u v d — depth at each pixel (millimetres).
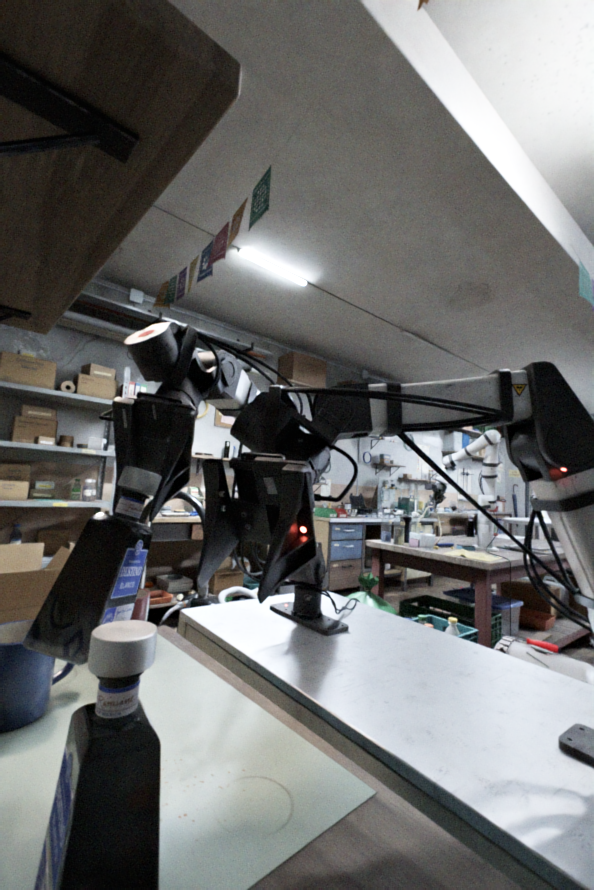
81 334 3166
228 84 213
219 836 336
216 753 435
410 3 1282
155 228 2563
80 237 355
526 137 1767
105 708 259
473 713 567
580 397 5941
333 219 2363
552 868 344
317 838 341
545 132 1739
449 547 2623
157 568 3477
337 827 353
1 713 448
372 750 489
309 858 323
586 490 457
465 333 3879
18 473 2783
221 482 421
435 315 3531
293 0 1138
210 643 807
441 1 1311
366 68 1301
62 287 454
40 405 2975
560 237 2106
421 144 1563
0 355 2604
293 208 2292
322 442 508
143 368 511
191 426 460
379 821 363
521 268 2347
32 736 446
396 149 1592
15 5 184
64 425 3068
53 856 243
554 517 486
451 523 6552
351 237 2519
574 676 1427
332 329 3983
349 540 4065
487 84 1555
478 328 3747
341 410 474
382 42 1226
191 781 393
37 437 2697
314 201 2226
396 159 1639
